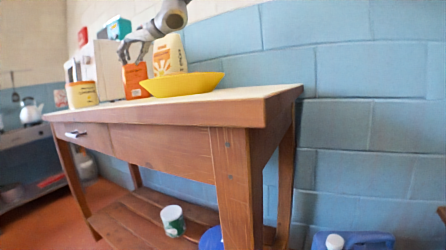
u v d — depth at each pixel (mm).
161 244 714
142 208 983
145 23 870
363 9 453
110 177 1710
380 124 517
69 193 1472
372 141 542
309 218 732
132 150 336
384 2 411
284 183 642
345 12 485
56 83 1578
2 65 1055
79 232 973
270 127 312
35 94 1386
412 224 500
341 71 545
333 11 503
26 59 1258
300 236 778
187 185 1079
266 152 293
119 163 1495
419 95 427
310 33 562
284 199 658
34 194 1104
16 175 1211
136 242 720
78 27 1405
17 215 1032
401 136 485
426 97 417
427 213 463
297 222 769
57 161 1613
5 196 927
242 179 214
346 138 588
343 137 593
